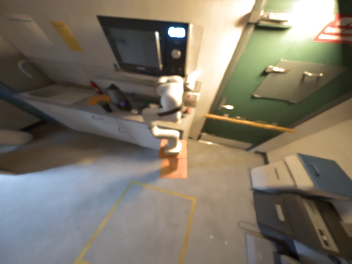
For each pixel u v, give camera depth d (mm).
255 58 705
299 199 822
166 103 356
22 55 1112
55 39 894
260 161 1680
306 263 835
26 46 1024
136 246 928
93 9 665
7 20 850
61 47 945
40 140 1680
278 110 1008
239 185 1380
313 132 1112
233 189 1338
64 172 1346
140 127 1082
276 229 889
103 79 1117
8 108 1547
